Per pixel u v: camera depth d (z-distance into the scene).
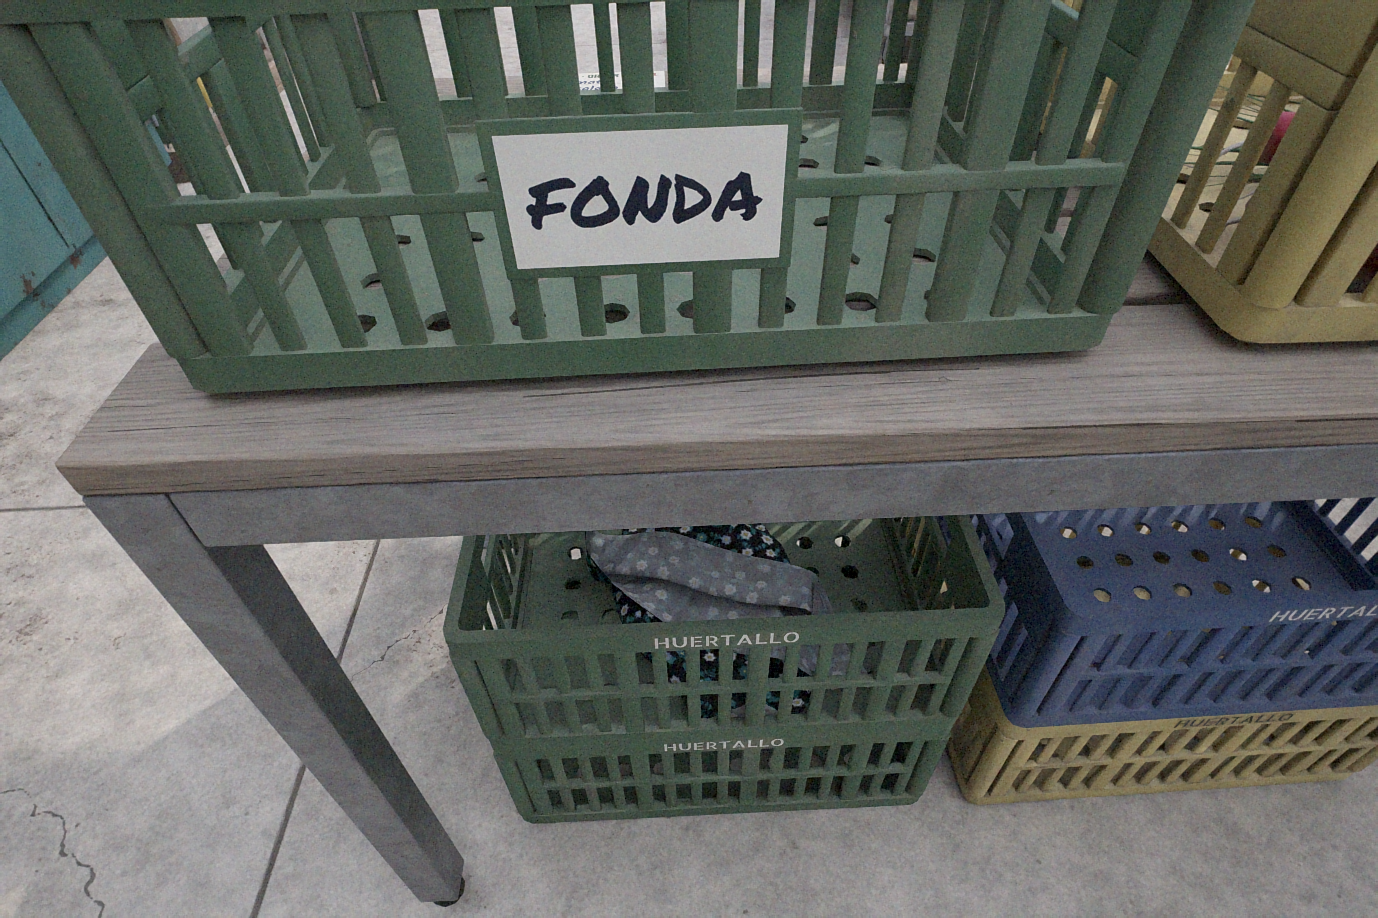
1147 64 0.254
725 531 0.779
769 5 2.933
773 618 0.538
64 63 0.233
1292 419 0.315
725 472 0.323
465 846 0.746
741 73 0.627
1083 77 0.255
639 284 0.300
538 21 0.235
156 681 0.881
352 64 0.494
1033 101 0.376
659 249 0.288
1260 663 0.594
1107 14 0.242
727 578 0.748
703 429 0.312
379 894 0.716
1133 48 0.297
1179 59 0.256
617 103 0.527
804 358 0.327
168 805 0.779
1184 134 0.269
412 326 0.307
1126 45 0.301
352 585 0.976
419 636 0.919
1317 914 0.692
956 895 0.708
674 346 0.319
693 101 0.252
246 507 0.325
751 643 0.543
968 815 0.759
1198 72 0.255
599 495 0.329
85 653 0.910
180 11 0.225
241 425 0.319
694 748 0.653
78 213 1.502
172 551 0.343
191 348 0.307
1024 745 0.671
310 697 0.436
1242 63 0.329
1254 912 0.694
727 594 0.735
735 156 0.265
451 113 0.526
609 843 0.745
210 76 0.344
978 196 0.281
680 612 0.728
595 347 0.317
